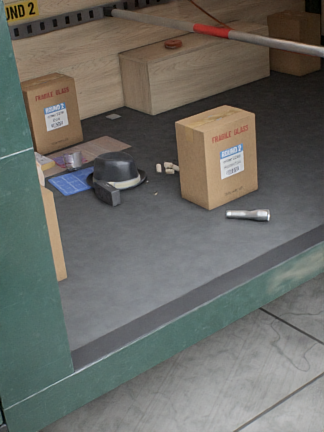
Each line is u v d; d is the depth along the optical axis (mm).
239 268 2592
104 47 4134
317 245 2696
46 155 3747
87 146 3797
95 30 4067
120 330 2329
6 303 1954
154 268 2655
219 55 4294
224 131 2939
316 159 3379
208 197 2998
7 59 1763
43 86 3650
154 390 2911
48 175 3506
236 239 2787
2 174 1832
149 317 2378
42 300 2022
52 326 2069
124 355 2272
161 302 2455
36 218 1931
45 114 3695
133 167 3296
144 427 2732
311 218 2878
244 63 4431
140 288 2545
